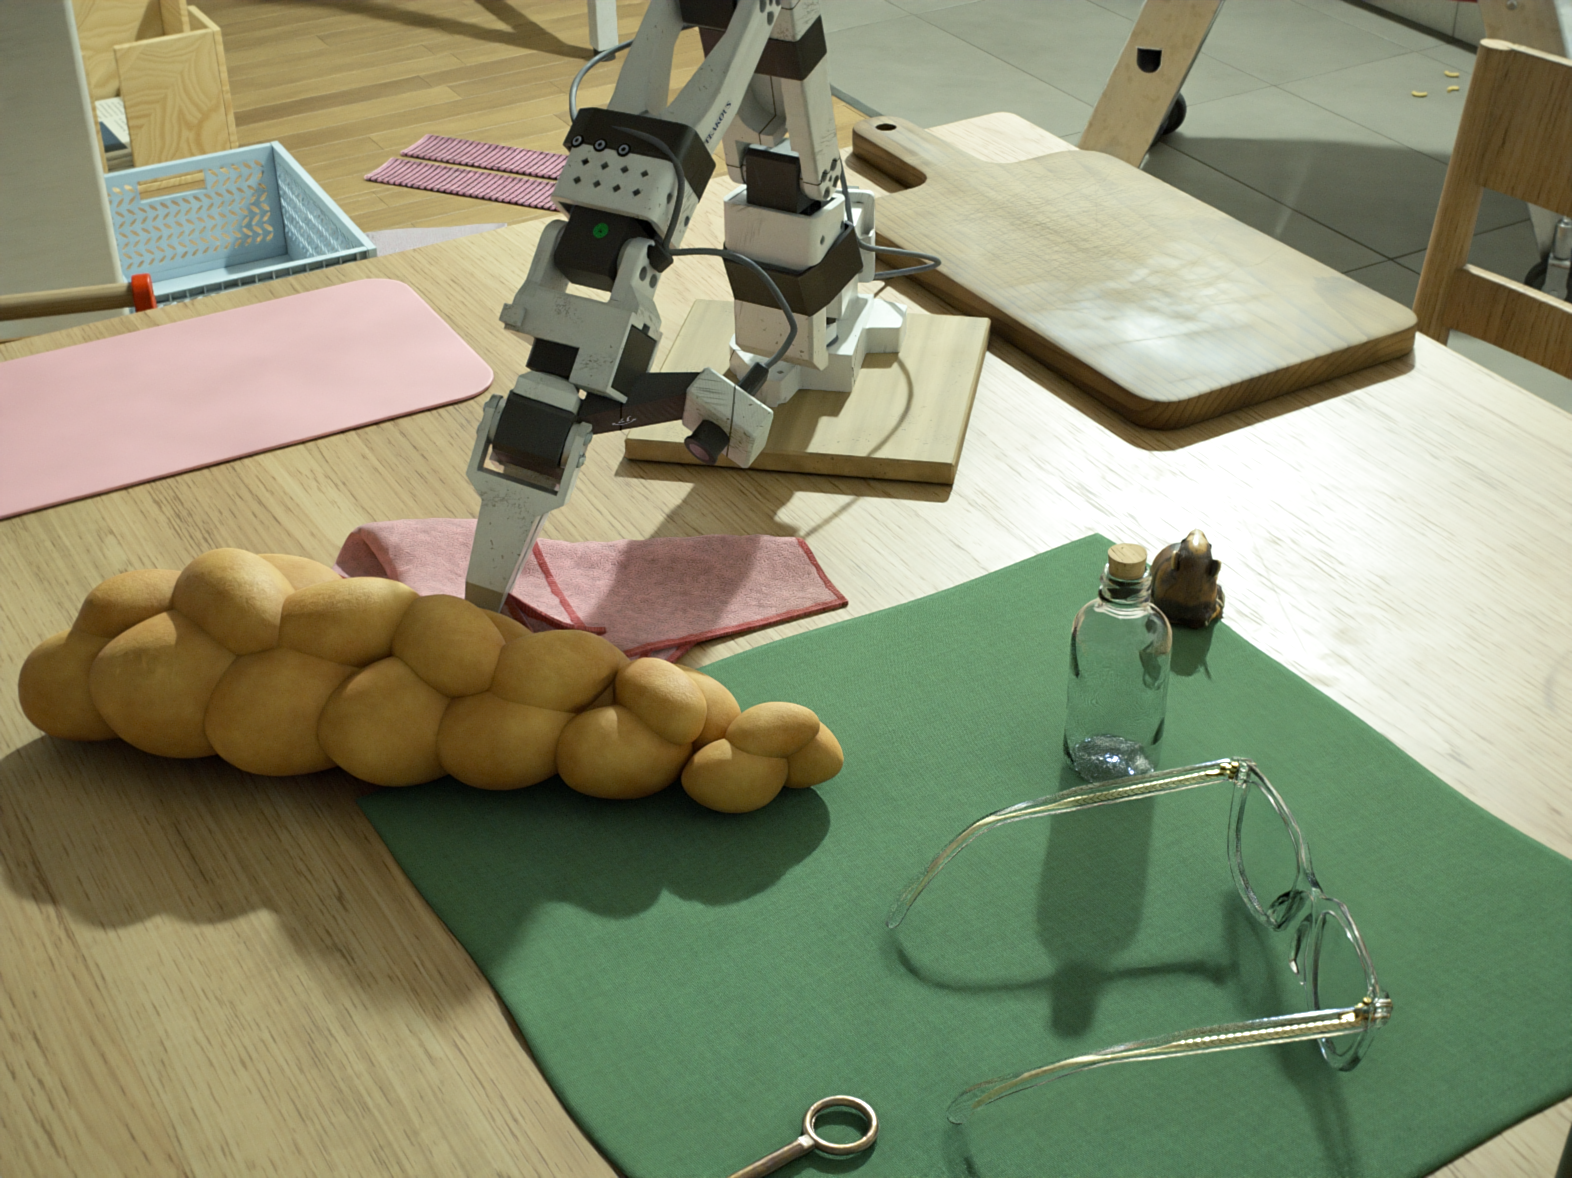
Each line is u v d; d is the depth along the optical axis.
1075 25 3.932
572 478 0.956
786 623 1.032
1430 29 3.888
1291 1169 0.752
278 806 0.925
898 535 1.094
